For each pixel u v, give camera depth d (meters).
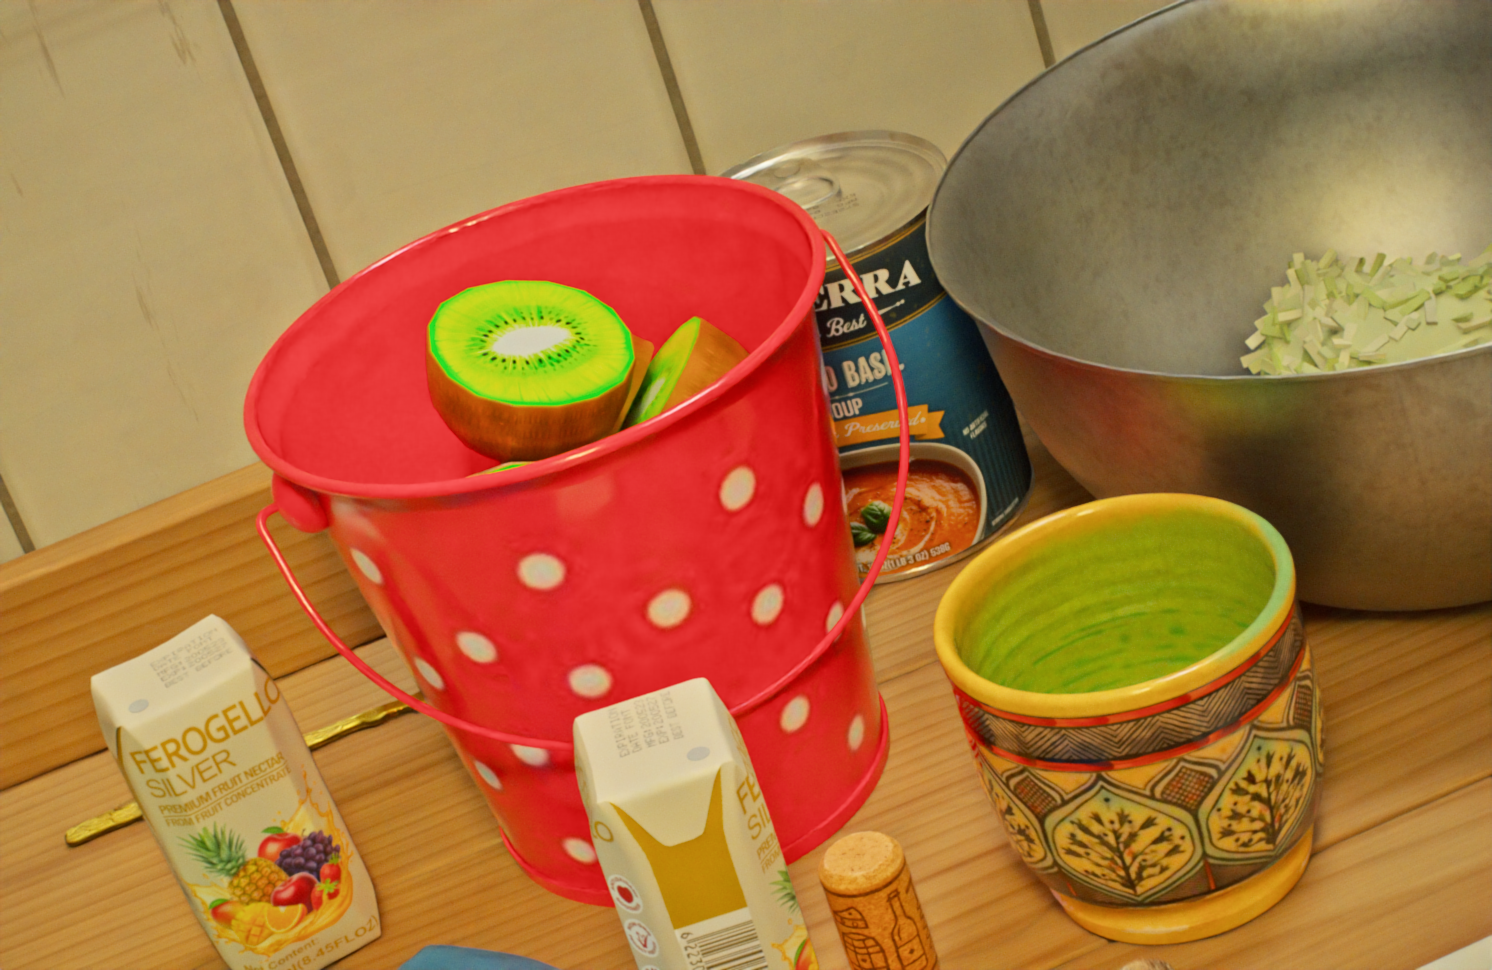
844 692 0.880
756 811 0.765
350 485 0.801
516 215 0.920
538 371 0.848
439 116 0.998
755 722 0.855
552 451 0.850
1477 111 1.010
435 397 0.853
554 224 0.920
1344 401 0.803
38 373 0.994
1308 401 0.806
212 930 0.880
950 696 0.931
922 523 0.981
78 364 0.996
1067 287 0.989
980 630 0.823
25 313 0.984
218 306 1.002
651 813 0.754
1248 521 0.806
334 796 0.974
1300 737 0.786
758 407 0.815
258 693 0.852
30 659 1.010
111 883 0.966
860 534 0.982
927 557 0.987
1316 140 1.023
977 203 0.953
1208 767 0.771
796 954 0.786
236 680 0.849
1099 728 0.763
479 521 0.801
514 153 1.010
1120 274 1.004
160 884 0.959
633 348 0.861
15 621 1.003
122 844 0.983
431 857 0.933
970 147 0.962
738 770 0.756
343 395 0.900
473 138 1.004
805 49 1.025
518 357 0.851
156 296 0.995
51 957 0.941
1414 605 0.887
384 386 0.913
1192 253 1.017
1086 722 0.762
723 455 0.811
